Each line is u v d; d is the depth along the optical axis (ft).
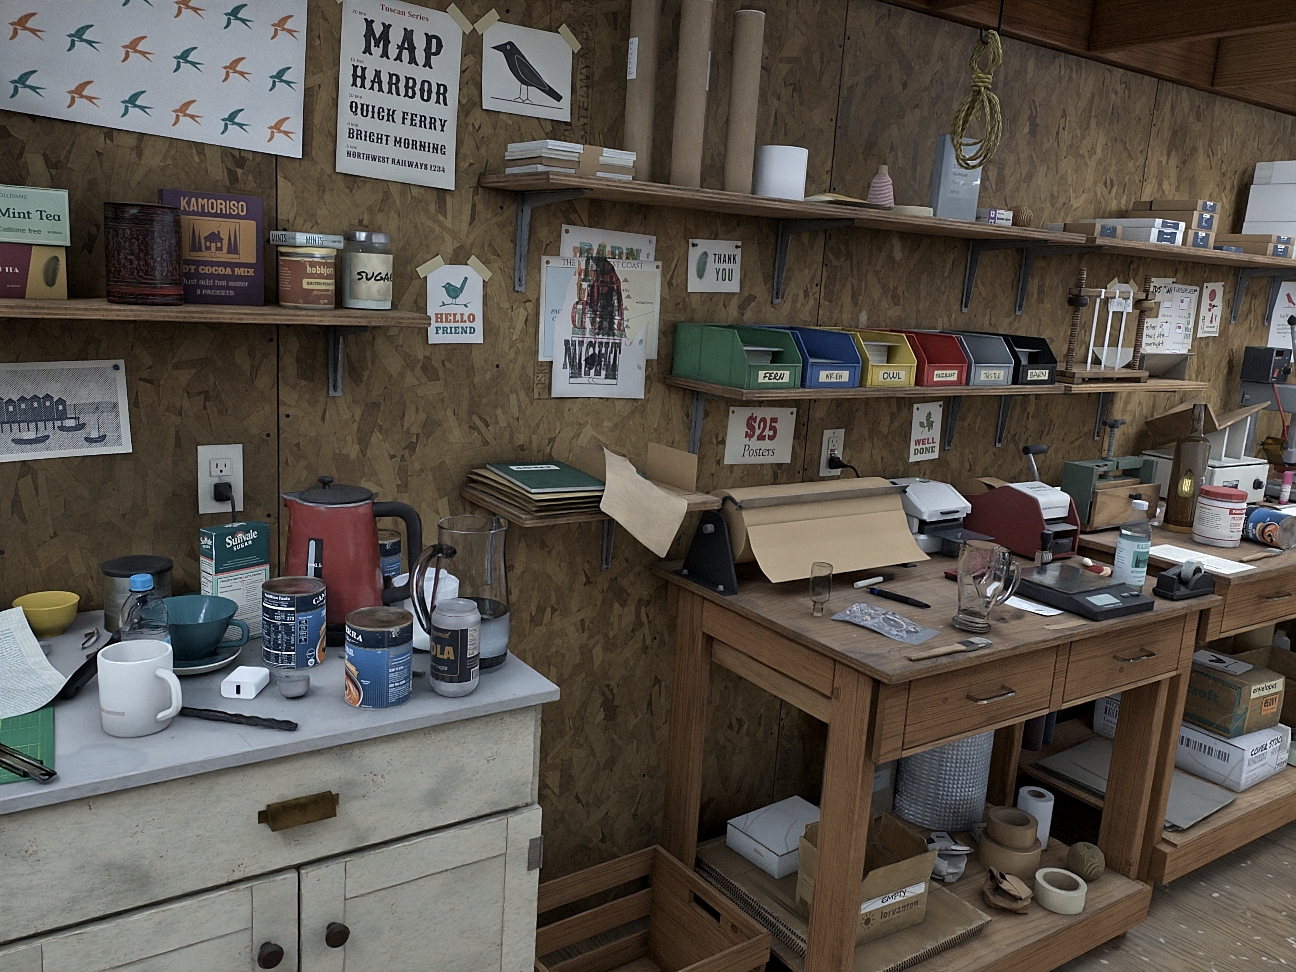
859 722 5.984
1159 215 9.421
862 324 8.216
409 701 4.593
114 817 3.874
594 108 6.535
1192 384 9.514
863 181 7.922
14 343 5.049
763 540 6.891
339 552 5.151
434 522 6.480
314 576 5.143
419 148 5.955
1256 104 10.702
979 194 8.675
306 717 4.374
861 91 7.734
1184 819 8.622
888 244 8.202
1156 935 8.261
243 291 5.306
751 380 6.628
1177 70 9.659
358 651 4.437
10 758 3.827
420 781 4.573
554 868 7.559
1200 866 9.315
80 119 5.003
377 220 5.911
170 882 4.040
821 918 6.350
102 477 5.380
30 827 3.718
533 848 4.979
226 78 5.332
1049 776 9.392
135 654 4.268
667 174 6.931
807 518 7.169
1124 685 7.226
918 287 8.488
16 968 3.778
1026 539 8.242
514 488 6.071
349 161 5.743
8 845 3.690
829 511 7.292
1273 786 9.491
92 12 4.956
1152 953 8.030
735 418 7.670
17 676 4.576
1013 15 8.299
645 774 7.872
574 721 7.397
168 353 5.439
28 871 3.744
